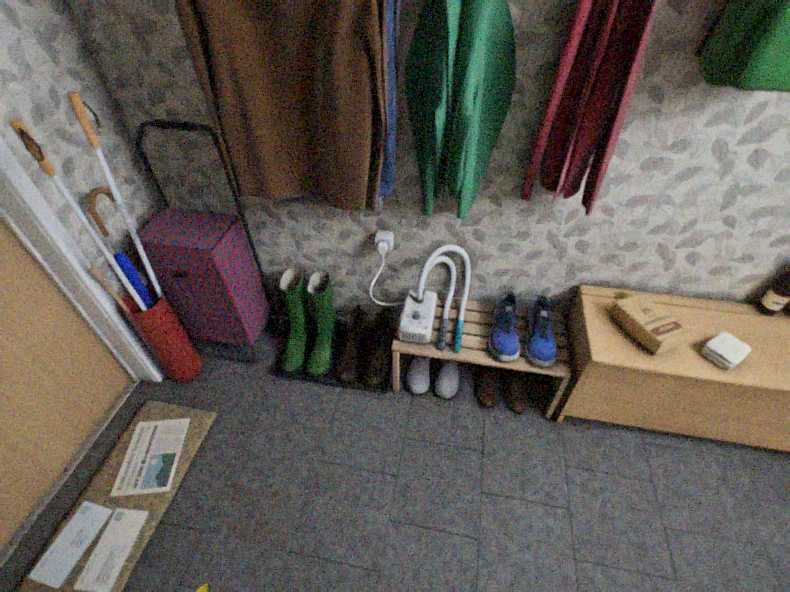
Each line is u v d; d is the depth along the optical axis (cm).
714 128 111.2
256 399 172.7
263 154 113.7
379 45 88.5
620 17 92.1
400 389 175.3
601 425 162.4
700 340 135.1
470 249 155.0
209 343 194.3
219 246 143.8
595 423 163.1
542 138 111.5
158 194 165.8
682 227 132.6
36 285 133.1
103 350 162.2
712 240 133.8
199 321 171.5
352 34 89.0
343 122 101.6
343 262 172.3
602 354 131.6
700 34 97.9
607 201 131.4
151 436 159.0
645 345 131.0
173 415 166.3
